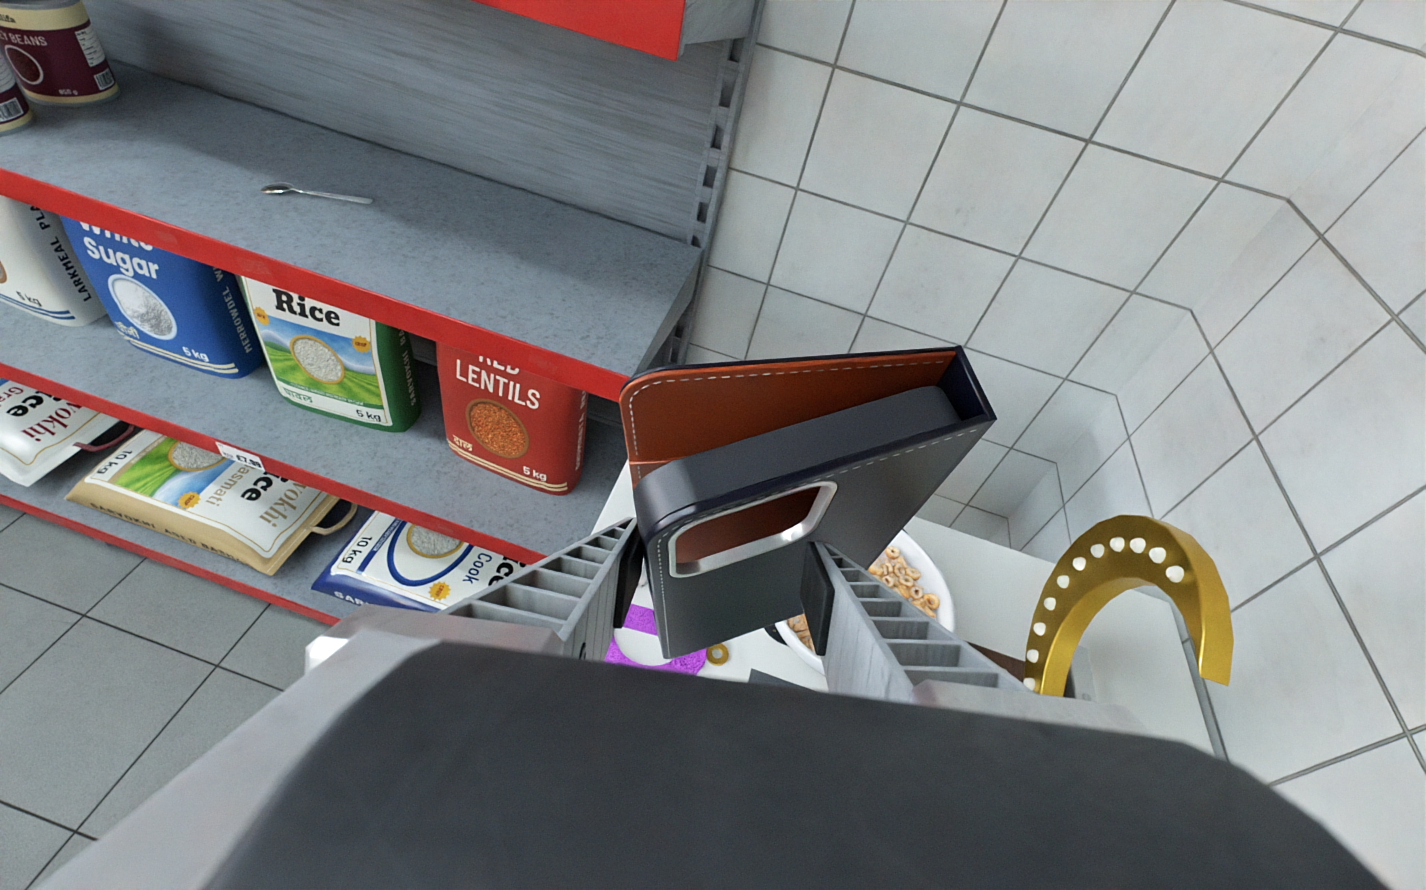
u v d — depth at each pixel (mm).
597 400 1185
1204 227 759
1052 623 513
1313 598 540
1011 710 74
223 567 1293
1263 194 722
